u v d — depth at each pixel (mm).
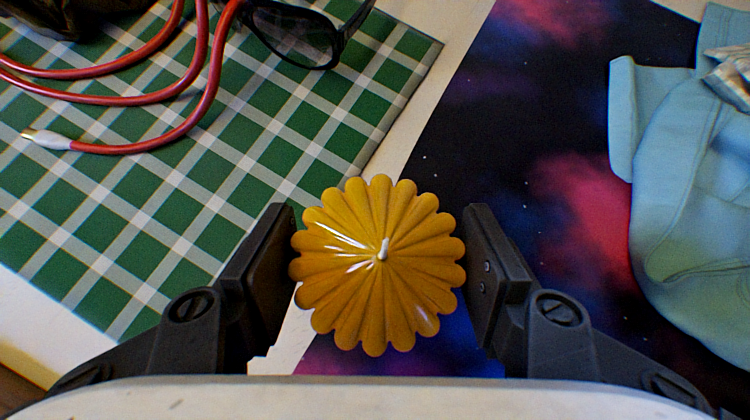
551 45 263
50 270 192
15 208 200
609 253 221
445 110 241
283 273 95
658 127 231
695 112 228
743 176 215
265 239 87
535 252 218
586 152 240
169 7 246
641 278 202
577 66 260
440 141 234
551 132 242
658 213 210
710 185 228
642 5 281
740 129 212
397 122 237
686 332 203
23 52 228
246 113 228
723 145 222
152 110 224
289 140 225
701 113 226
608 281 216
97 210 204
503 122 242
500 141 238
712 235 217
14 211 200
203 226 206
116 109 222
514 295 72
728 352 196
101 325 187
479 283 87
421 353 197
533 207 226
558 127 244
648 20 277
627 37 271
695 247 220
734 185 220
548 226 223
